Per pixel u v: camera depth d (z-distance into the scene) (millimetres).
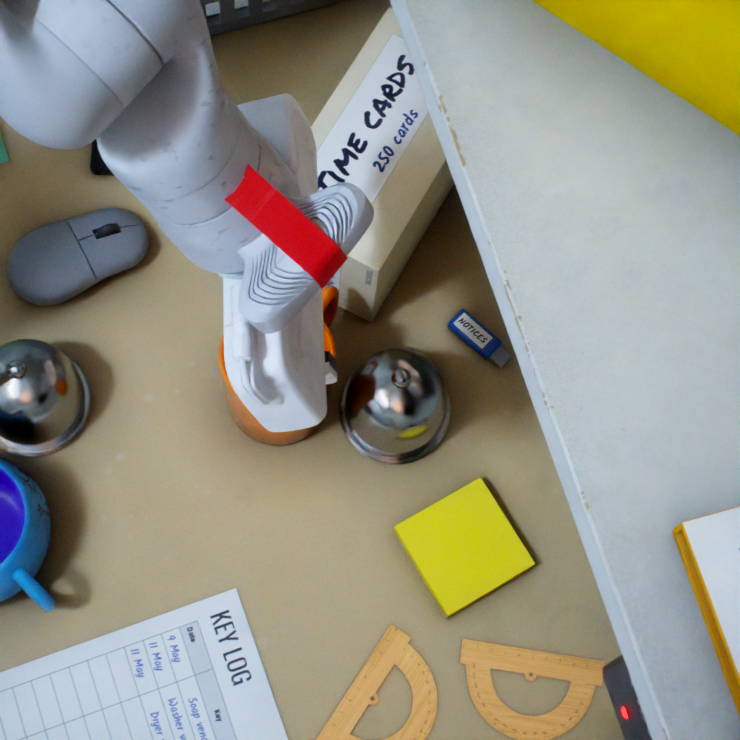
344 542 1008
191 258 744
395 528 1002
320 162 1003
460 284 1084
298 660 977
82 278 1038
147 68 604
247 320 731
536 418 1047
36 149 1109
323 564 1001
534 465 1034
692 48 469
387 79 1030
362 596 994
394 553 1006
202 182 673
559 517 1021
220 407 1040
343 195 716
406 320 1071
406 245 1036
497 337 1069
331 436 1035
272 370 738
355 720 962
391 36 1043
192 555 999
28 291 1036
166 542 1002
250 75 1141
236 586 993
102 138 670
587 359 458
